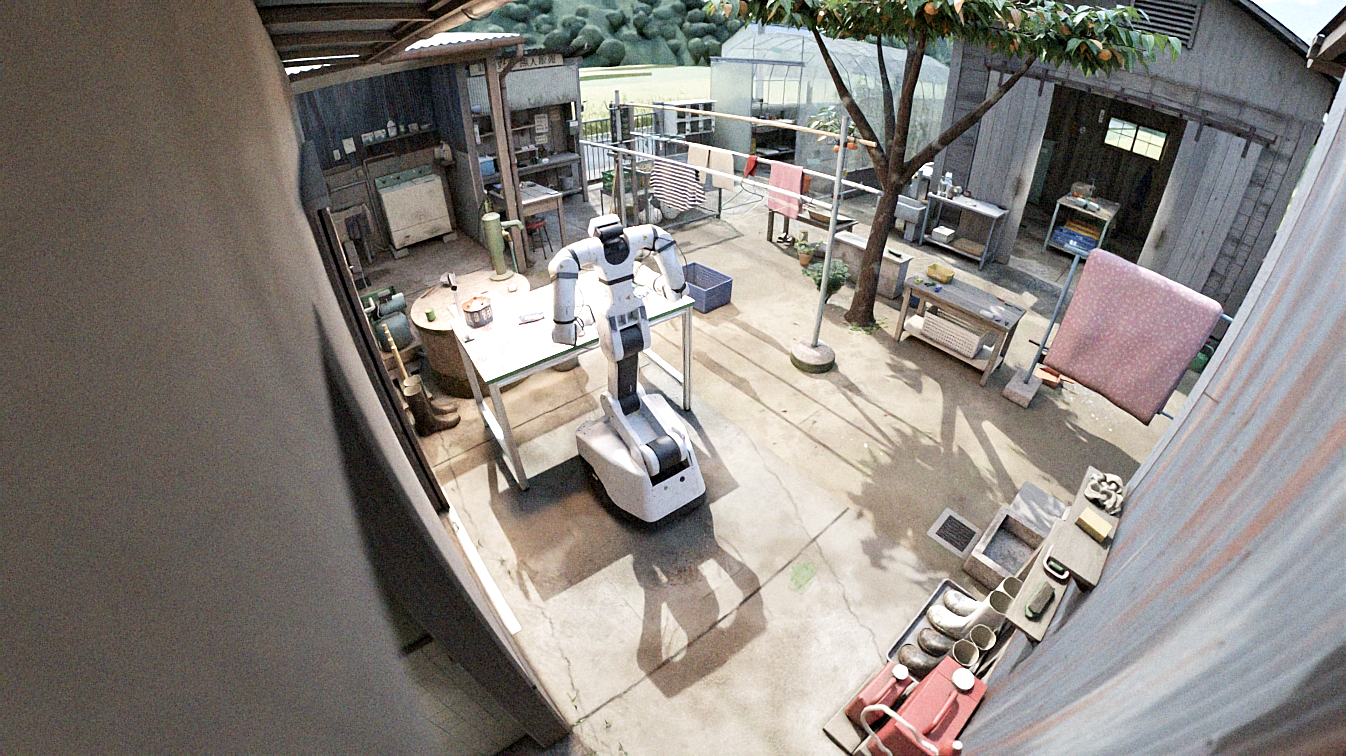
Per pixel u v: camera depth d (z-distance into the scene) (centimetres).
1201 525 60.3
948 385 340.0
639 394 249.9
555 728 153.5
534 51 522.0
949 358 368.4
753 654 192.0
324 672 10.7
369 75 314.8
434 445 295.8
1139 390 246.7
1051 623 121.5
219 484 10.0
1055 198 783.3
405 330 364.6
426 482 240.0
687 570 227.5
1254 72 239.3
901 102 260.3
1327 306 43.2
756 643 196.0
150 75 11.3
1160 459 108.2
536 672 184.5
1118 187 676.4
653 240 206.0
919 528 240.8
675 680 183.3
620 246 200.3
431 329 298.6
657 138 402.5
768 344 385.3
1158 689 44.6
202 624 6.5
